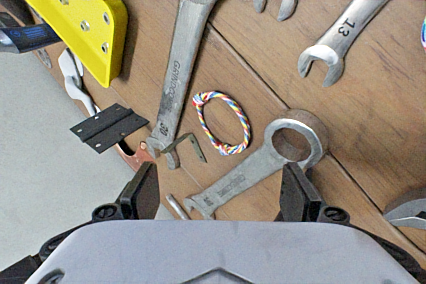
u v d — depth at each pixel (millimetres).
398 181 168
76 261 61
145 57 287
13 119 531
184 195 452
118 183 569
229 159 291
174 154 369
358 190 196
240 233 69
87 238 68
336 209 101
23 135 526
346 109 166
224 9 184
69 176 532
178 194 469
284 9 150
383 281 55
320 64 160
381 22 126
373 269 57
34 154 520
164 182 483
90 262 60
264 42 178
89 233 70
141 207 115
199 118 277
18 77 573
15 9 441
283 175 139
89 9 300
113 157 589
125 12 251
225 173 315
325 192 221
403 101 139
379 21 126
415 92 134
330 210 103
